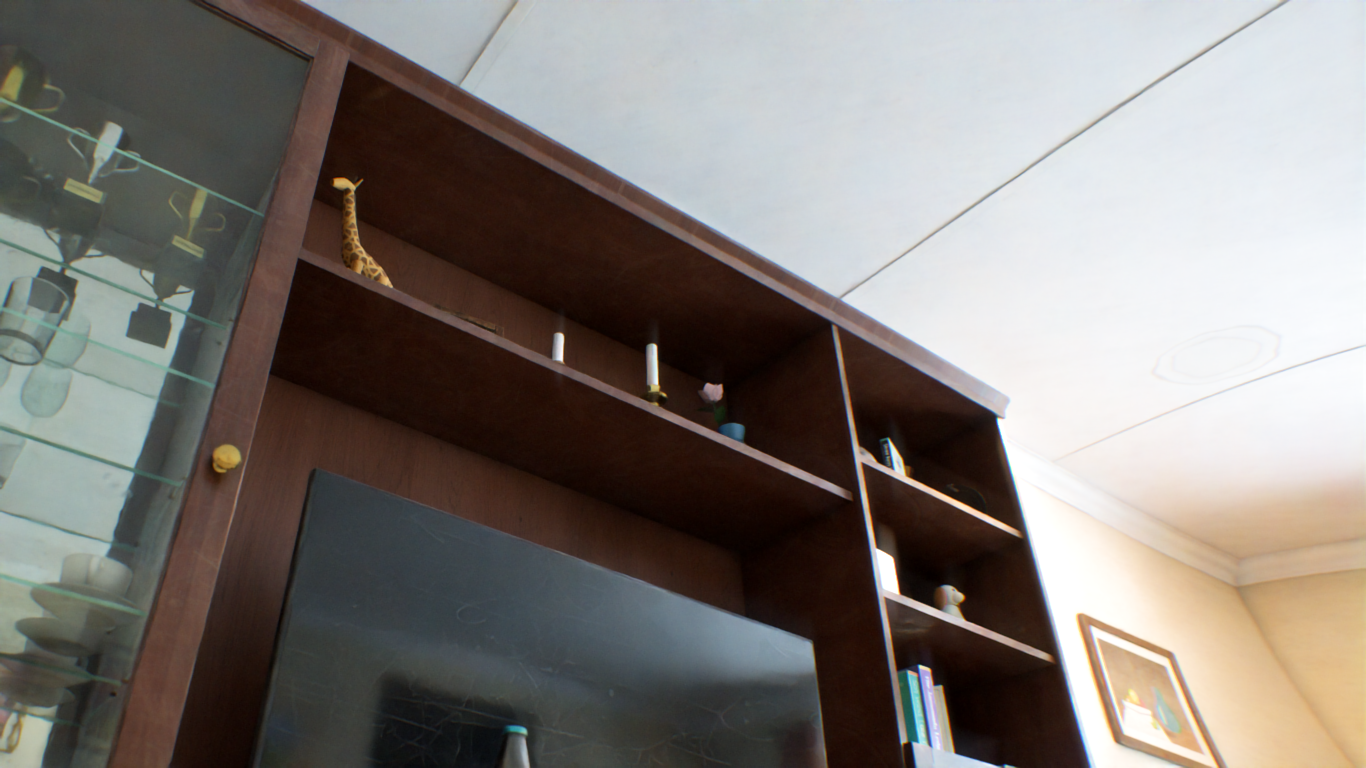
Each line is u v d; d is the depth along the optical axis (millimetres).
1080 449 2972
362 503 1273
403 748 1145
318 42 1528
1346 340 2475
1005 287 2391
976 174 2097
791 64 1908
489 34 1913
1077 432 2897
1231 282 2313
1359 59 1859
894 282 2416
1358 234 2190
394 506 1298
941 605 2053
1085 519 3143
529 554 1385
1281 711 3181
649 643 1429
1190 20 1774
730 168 2151
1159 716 2776
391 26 1916
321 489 1249
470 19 1887
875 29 1821
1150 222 2168
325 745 1096
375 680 1166
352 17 1905
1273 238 2196
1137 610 3043
